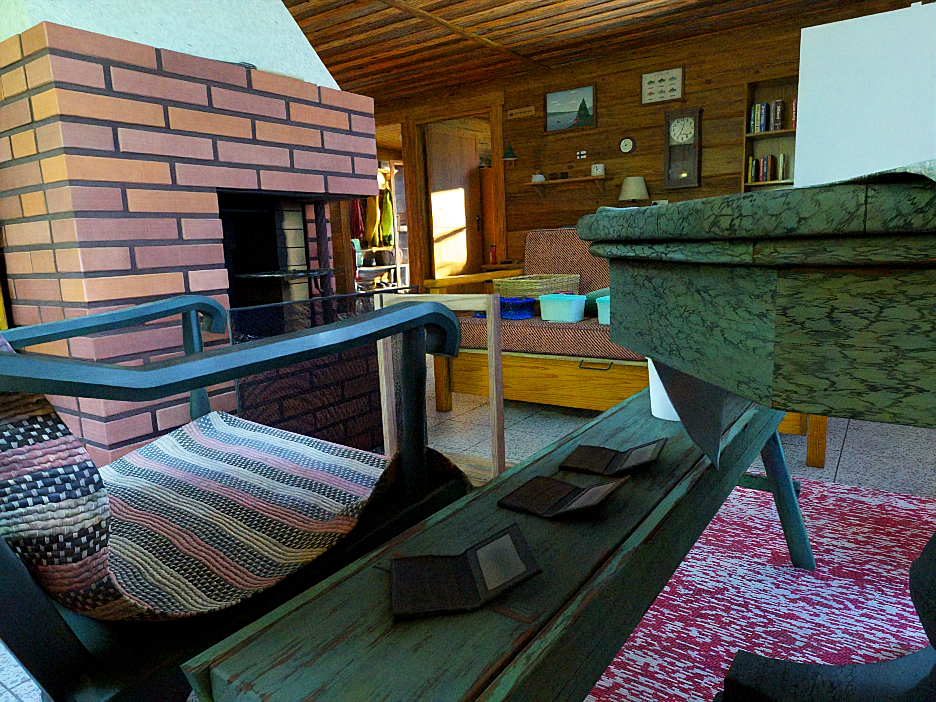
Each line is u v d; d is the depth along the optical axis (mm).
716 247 344
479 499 816
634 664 1152
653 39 4832
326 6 3912
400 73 5524
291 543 741
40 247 1626
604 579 616
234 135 1839
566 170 5644
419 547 694
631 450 946
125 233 1598
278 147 1975
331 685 482
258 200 2360
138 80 1598
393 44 4690
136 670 564
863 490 1863
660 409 1133
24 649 528
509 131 5897
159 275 1676
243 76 1851
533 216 5907
